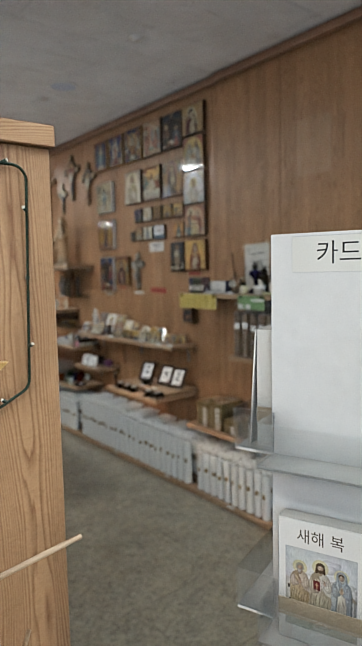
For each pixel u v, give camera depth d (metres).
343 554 0.579
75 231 5.128
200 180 3.599
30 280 0.752
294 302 0.609
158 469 3.826
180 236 3.824
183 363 3.945
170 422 3.856
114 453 4.283
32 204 0.747
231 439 3.206
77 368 5.312
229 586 2.467
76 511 3.279
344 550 0.578
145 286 4.261
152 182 4.033
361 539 0.567
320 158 2.838
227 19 2.670
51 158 5.418
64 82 3.480
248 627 2.181
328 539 0.586
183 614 2.272
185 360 3.923
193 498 3.430
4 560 0.752
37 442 0.773
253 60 3.118
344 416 0.591
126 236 4.425
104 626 2.206
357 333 0.575
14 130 0.712
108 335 4.436
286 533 0.611
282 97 3.008
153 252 4.139
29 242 0.747
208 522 3.098
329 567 0.588
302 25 2.754
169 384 3.868
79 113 4.185
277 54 2.996
